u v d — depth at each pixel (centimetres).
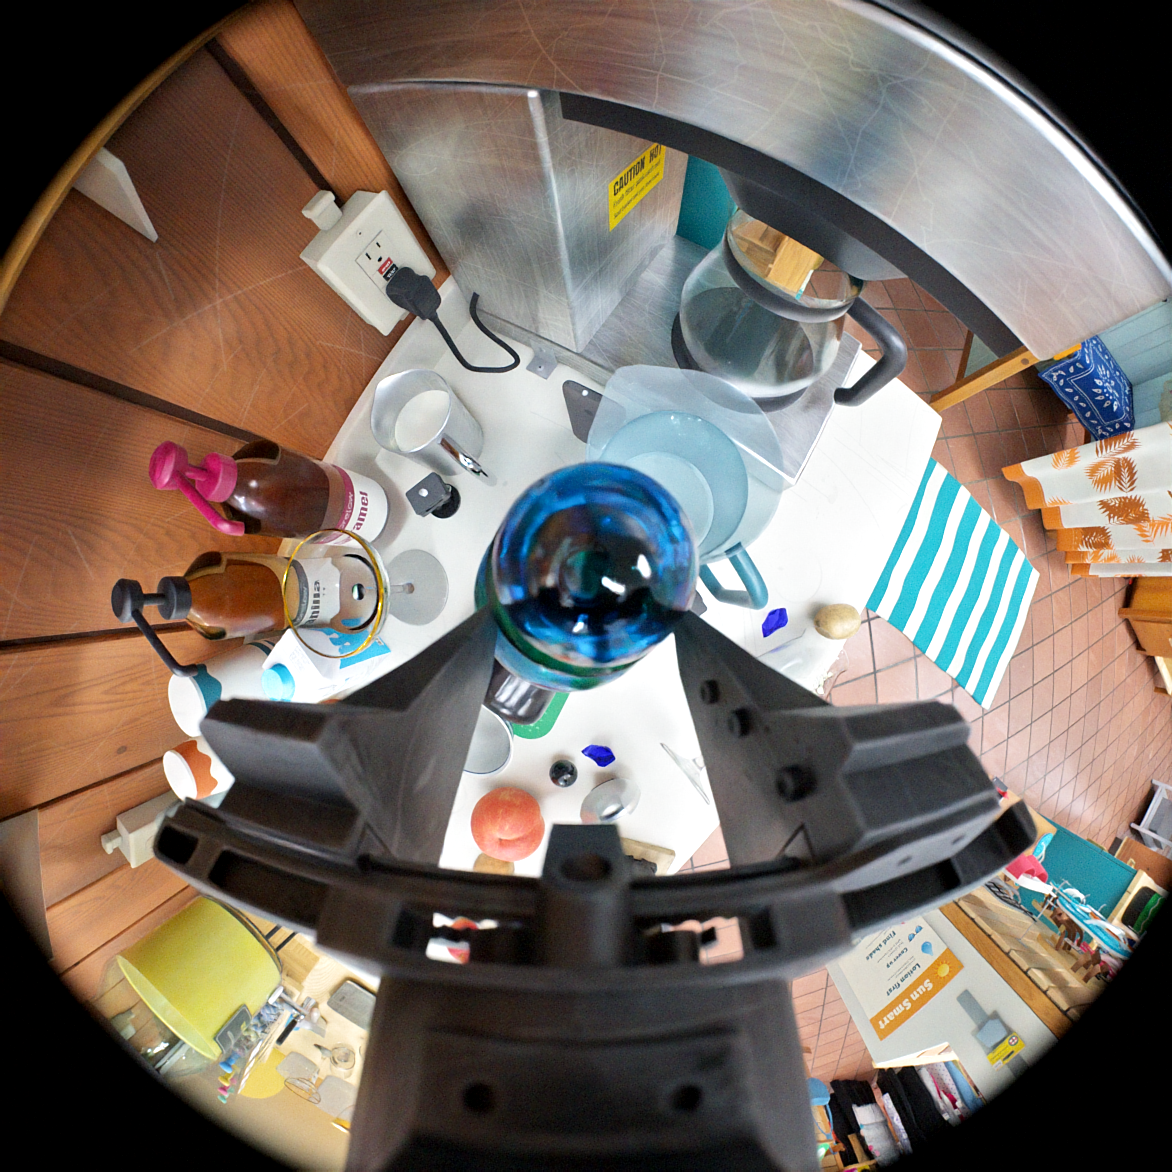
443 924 5.4
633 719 43.2
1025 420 122.1
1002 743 123.3
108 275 9.6
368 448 42.6
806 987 128.6
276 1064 47.4
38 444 10.2
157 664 27.2
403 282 27.6
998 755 123.4
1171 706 105.1
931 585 126.1
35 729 13.3
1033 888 46.7
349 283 24.5
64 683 16.3
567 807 43.7
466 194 20.2
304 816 5.1
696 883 5.4
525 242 23.6
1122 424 77.3
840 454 41.7
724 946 131.9
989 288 8.5
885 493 41.3
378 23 6.8
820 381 36.7
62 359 9.5
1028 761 121.5
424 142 15.8
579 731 43.6
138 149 6.0
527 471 44.0
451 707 9.1
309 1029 49.3
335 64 9.3
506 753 38.6
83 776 18.8
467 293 36.1
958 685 126.1
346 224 21.0
